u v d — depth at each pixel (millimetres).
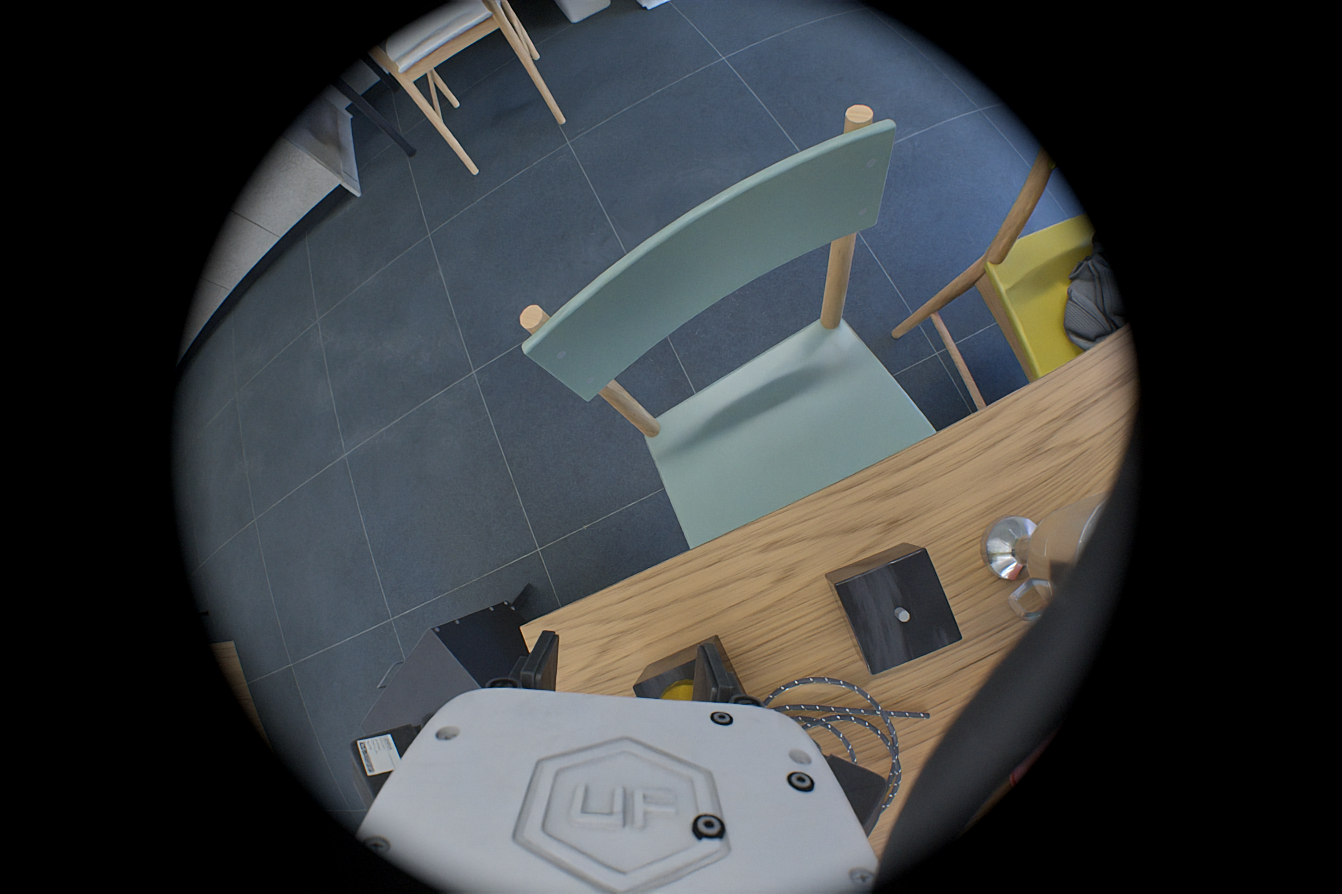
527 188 1401
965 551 339
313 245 1650
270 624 1467
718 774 84
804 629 362
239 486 1593
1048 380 336
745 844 66
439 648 794
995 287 628
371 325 1494
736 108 1258
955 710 324
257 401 1618
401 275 1488
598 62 1411
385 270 1512
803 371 676
